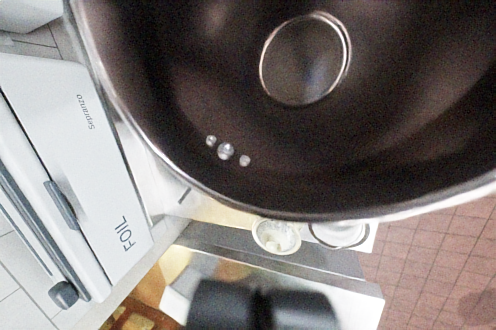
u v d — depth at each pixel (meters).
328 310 0.051
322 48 0.263
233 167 0.132
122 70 0.108
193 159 0.122
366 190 0.088
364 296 0.418
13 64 0.196
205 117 0.162
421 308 1.369
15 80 0.197
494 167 0.059
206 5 0.157
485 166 0.061
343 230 0.371
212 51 0.186
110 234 0.300
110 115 0.404
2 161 0.195
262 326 0.082
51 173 0.228
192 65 0.163
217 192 0.106
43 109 0.219
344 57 0.257
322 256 0.524
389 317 1.511
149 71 0.125
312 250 0.547
